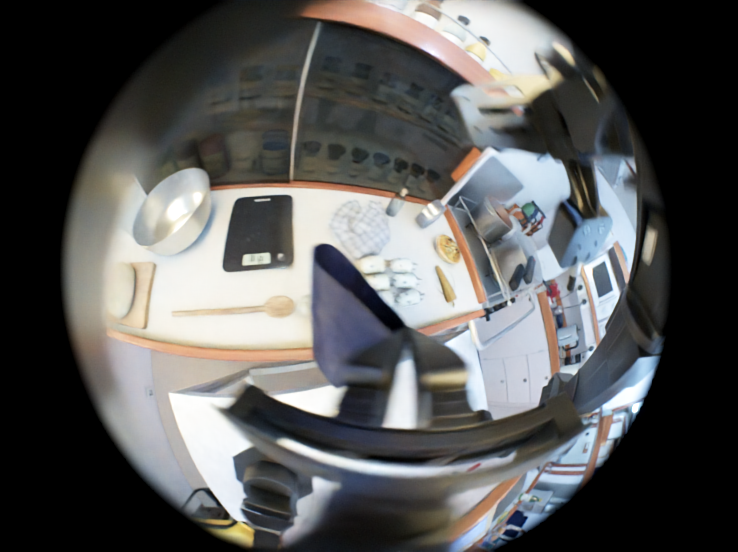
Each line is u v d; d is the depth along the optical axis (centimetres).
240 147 32.0
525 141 6.1
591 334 46.5
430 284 46.9
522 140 6.2
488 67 20.2
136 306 14.3
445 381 5.3
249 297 29.7
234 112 28.2
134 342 10.3
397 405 36.1
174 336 19.0
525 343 93.2
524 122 5.4
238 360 21.3
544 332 78.8
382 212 51.0
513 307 109.0
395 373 9.5
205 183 27.4
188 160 26.6
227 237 30.8
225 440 17.4
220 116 26.8
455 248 53.2
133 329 12.5
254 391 5.6
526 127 6.2
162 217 23.1
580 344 65.5
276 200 39.3
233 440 18.4
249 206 35.9
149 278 18.5
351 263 16.8
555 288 81.1
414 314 41.1
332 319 17.8
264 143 34.6
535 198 88.0
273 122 37.2
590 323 49.7
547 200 89.5
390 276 43.4
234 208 34.1
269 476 13.6
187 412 16.0
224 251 29.5
